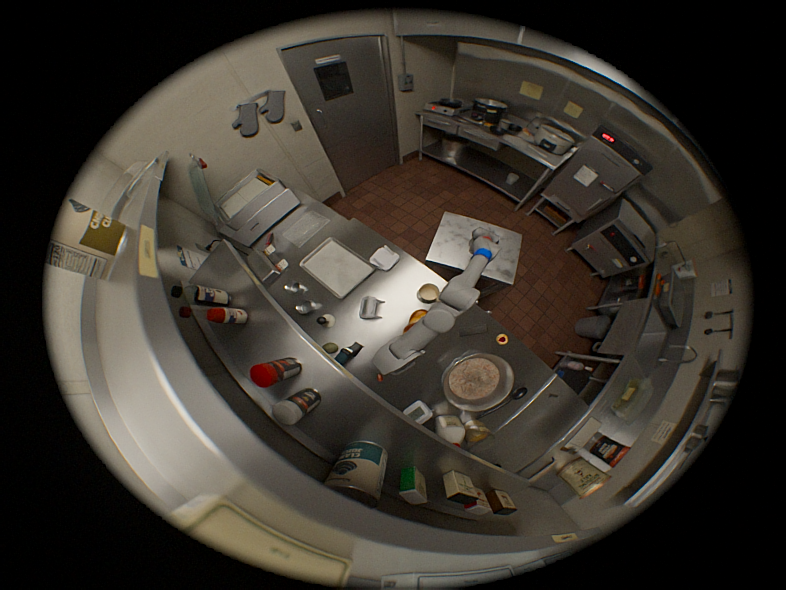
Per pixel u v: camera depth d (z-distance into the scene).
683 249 0.638
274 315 0.432
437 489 0.319
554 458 0.651
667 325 0.721
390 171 2.110
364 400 0.386
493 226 0.919
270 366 0.307
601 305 1.428
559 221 1.678
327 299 0.907
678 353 0.517
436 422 0.729
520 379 0.788
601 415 0.679
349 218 1.992
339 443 0.365
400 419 0.374
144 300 0.077
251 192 0.932
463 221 0.931
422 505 0.278
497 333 0.837
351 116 1.076
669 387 0.439
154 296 0.090
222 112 0.384
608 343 1.002
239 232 0.961
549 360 1.605
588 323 1.442
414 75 0.752
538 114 0.877
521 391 0.772
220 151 0.660
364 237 0.956
